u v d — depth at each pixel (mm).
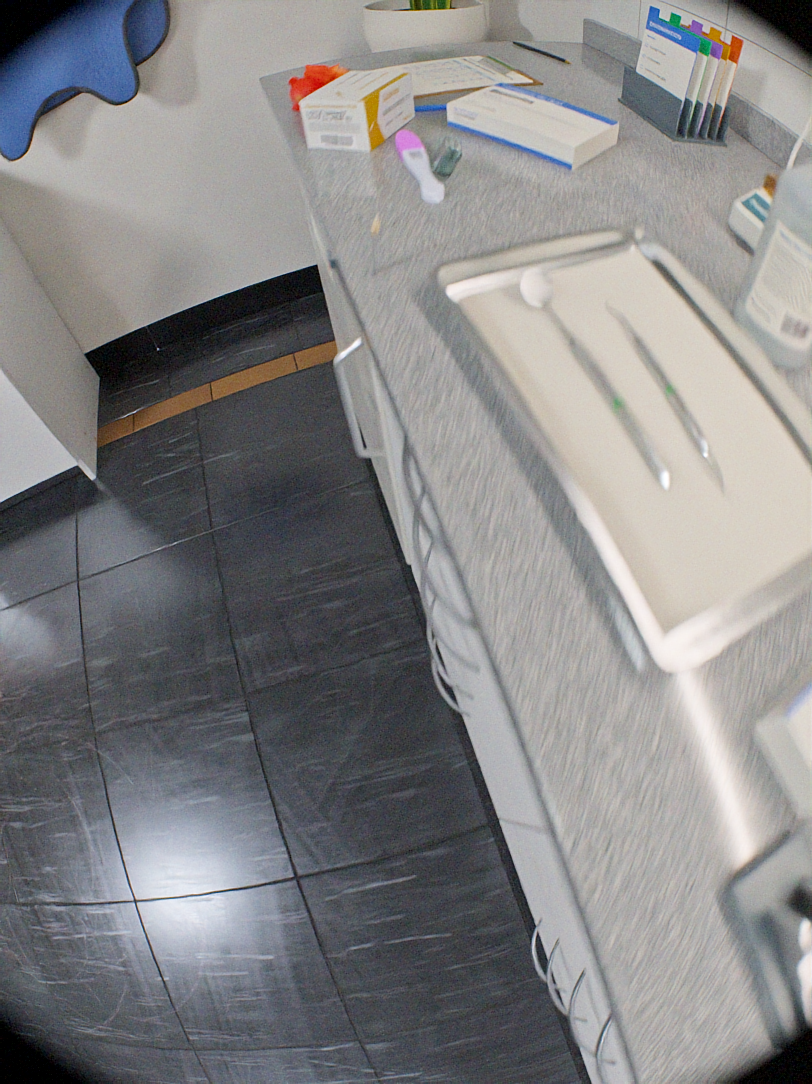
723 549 278
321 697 1161
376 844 1026
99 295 1373
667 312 353
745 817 220
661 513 290
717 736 240
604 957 201
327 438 1428
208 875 1005
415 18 703
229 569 1297
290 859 1020
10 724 1158
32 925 923
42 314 1232
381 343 355
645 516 290
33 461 1262
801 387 324
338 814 1056
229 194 1266
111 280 1349
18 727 1154
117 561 1330
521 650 268
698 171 454
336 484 1370
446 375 340
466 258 359
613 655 263
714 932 196
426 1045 816
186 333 1623
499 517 298
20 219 1034
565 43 685
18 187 950
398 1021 848
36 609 1290
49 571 1334
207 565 1306
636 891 213
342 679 1175
